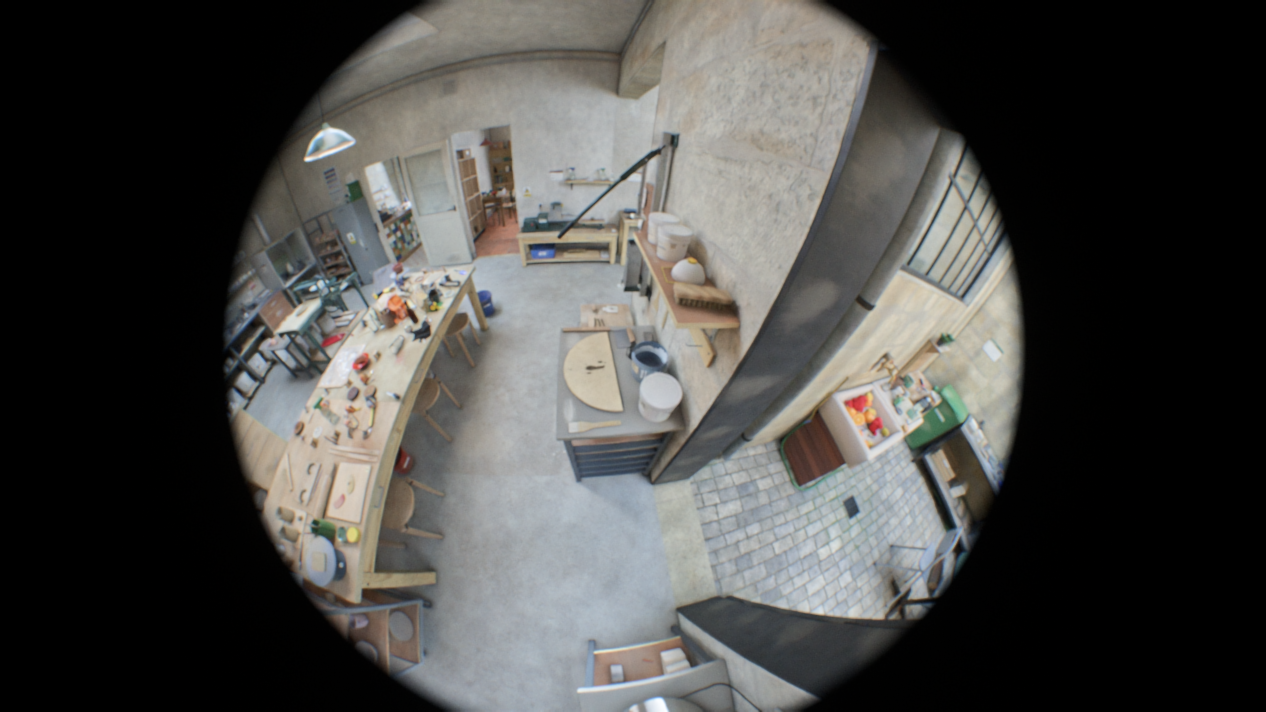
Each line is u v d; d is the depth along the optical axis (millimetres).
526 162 2900
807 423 1644
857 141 220
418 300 1537
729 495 1621
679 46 653
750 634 518
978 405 1104
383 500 800
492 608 928
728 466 1791
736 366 677
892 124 179
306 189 1748
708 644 626
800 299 481
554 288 3318
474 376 2172
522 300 3073
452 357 2287
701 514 1520
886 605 728
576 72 2057
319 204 2065
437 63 1393
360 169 2069
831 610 874
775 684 240
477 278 3410
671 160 1014
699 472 1752
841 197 301
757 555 1282
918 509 1269
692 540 1387
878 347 1072
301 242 1991
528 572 1147
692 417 992
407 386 1151
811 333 583
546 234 3374
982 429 994
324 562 348
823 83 217
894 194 280
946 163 228
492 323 2719
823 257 399
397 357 1282
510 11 819
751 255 574
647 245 951
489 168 5170
